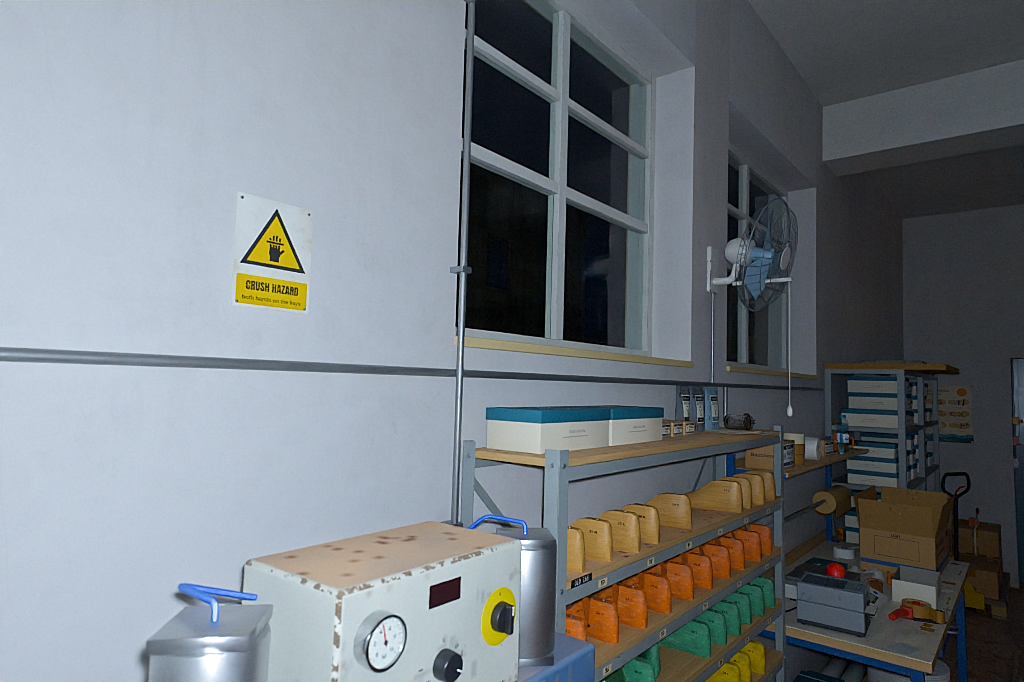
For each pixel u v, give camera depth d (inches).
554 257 87.36
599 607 62.48
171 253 40.89
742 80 125.92
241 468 44.17
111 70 38.58
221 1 43.91
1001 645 194.48
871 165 177.24
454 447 58.95
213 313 42.87
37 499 35.32
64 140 36.64
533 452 58.11
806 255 169.67
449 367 60.26
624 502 85.99
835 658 150.85
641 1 92.71
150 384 39.76
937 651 96.51
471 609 35.26
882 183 238.23
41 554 35.43
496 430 61.02
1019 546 260.94
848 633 100.05
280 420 46.51
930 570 131.52
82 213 37.20
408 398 56.16
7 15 34.89
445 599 33.67
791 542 145.24
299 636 30.03
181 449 41.12
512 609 36.50
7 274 34.50
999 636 201.64
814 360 166.61
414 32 57.72
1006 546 256.38
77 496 36.73
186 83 41.92
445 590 33.68
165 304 40.54
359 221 52.41
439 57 60.13
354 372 50.83
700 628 78.88
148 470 39.60
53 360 35.30
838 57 150.15
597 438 65.28
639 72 106.92
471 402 62.56
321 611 29.18
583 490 78.10
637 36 99.03
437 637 33.21
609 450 62.78
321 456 49.13
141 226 39.58
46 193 35.91
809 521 157.39
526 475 69.23
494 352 65.45
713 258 110.65
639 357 89.03
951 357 271.05
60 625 36.08
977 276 267.79
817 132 171.23
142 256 39.57
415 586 32.08
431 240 58.76
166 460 40.41
